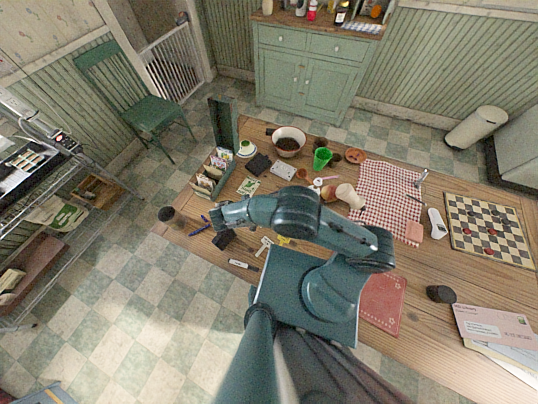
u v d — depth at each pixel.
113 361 1.162
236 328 1.225
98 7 1.284
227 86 2.547
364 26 1.389
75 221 1.402
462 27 1.408
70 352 1.190
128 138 1.842
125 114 1.611
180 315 1.270
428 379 1.080
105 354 1.180
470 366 0.545
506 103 1.650
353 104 2.223
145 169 1.892
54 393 1.053
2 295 1.159
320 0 1.602
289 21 1.473
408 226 0.728
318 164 0.841
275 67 1.848
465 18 1.368
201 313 1.272
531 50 1.359
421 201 0.797
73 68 1.292
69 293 1.357
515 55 1.409
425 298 0.631
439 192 0.824
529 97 1.558
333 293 0.401
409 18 1.484
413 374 1.092
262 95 2.175
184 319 1.258
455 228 0.740
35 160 1.082
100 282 1.387
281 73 1.872
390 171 0.882
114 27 1.405
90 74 1.388
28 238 1.417
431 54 1.598
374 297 0.632
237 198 0.840
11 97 0.790
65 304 1.323
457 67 1.595
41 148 1.200
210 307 1.288
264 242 0.737
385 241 0.380
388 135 2.018
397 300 0.626
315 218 0.304
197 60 2.307
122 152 1.829
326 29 1.413
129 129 1.814
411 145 1.940
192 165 1.898
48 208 1.263
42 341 1.223
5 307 1.180
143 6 2.357
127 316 1.276
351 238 0.343
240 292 1.327
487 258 0.682
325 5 1.607
